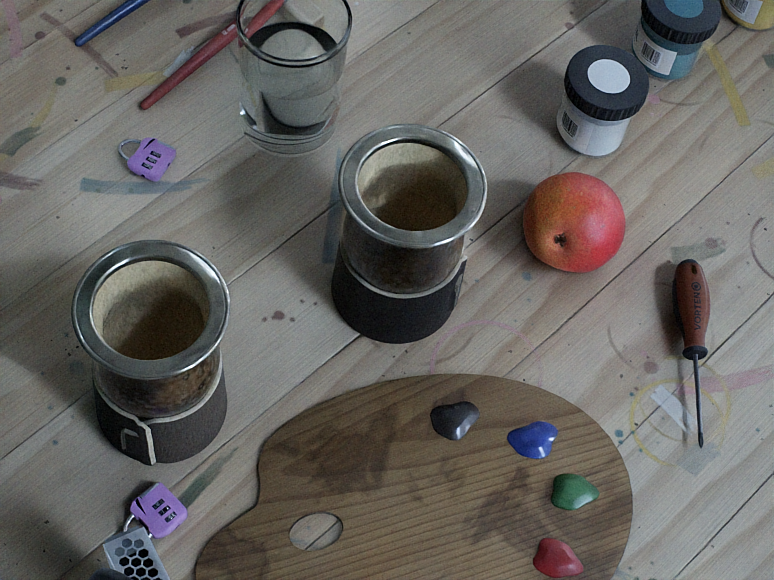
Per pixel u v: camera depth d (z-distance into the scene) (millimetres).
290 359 974
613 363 994
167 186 1037
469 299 1010
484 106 1099
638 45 1117
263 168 1052
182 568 892
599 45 1053
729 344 1010
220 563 892
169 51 1102
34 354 959
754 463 963
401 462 938
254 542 901
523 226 1000
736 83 1135
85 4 1120
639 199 1067
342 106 1088
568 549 914
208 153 1055
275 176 1050
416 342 989
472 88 1107
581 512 930
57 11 1114
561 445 954
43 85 1075
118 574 531
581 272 1006
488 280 1020
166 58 1098
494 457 946
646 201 1067
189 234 1018
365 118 1084
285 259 1014
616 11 1163
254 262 1011
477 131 1086
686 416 977
